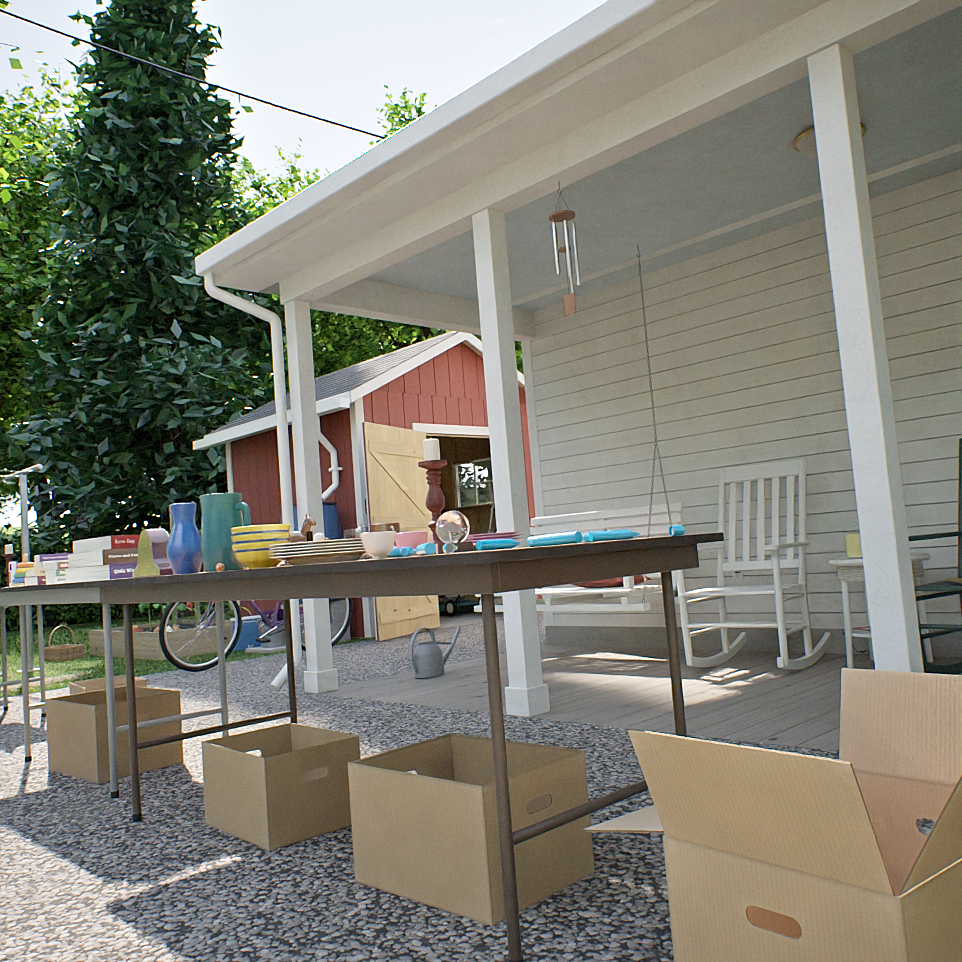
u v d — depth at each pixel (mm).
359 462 8279
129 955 1755
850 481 4985
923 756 1495
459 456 11191
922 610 4503
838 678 4230
